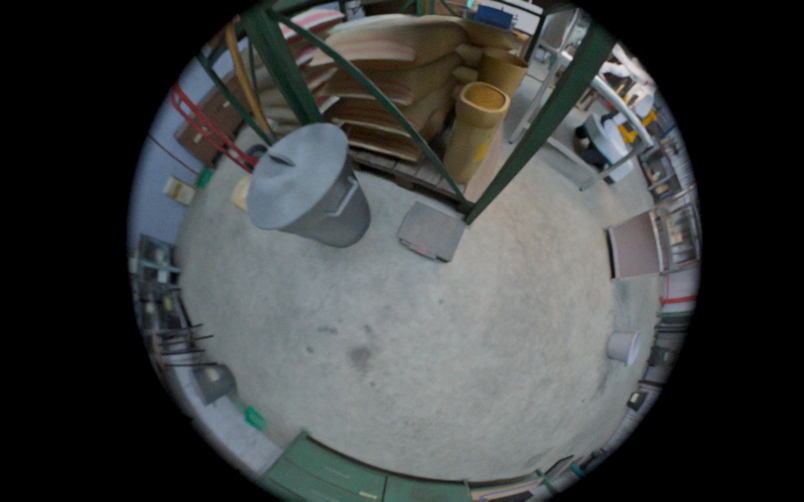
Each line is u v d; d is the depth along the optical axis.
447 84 0.546
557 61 0.294
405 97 0.387
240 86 0.710
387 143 0.657
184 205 0.824
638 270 0.450
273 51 0.162
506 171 0.377
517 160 0.326
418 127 0.514
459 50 0.501
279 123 0.709
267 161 0.349
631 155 0.354
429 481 0.366
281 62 0.210
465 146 0.478
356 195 0.537
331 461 0.348
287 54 0.198
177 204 0.750
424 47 0.247
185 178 0.773
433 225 0.697
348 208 0.506
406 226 0.696
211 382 0.313
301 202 0.330
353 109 0.521
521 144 0.285
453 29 0.268
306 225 0.397
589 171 0.699
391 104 0.347
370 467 0.416
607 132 0.619
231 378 0.505
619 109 0.238
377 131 0.624
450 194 0.709
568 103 0.142
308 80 0.427
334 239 0.596
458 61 0.487
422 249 0.652
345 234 0.614
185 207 0.912
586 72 0.073
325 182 0.343
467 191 0.689
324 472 0.247
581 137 1.014
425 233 0.688
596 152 0.787
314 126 0.399
